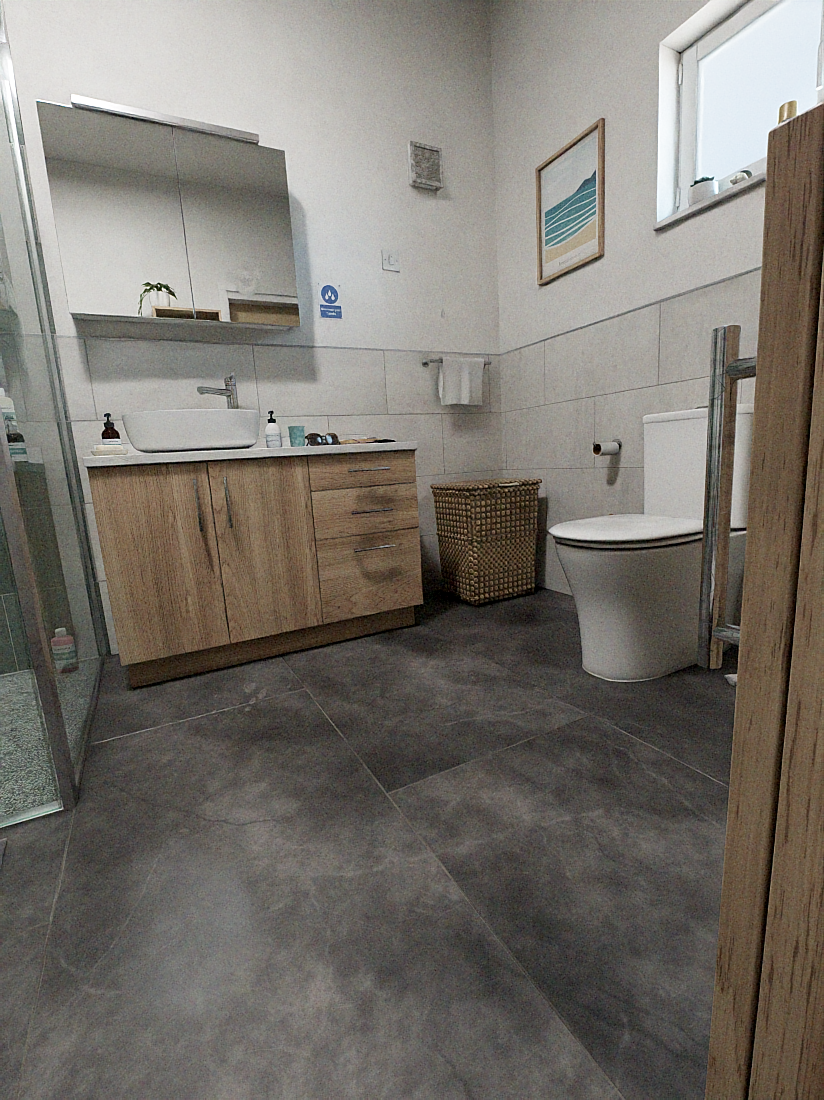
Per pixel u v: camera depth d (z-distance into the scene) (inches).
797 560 7.20
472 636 76.93
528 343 96.67
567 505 92.87
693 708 51.97
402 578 79.46
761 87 60.06
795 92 57.19
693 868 32.35
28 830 39.75
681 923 28.65
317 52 80.63
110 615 77.62
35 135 66.16
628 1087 21.32
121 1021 25.22
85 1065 23.34
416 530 79.46
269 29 77.03
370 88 85.23
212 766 47.11
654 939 27.82
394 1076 22.29
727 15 62.62
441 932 29.11
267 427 81.42
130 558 61.59
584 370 85.10
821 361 6.50
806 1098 7.91
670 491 66.61
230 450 64.68
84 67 67.49
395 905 31.10
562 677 61.09
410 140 89.65
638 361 75.85
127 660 62.95
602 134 75.64
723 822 36.10
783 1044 8.14
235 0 74.43
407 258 92.40
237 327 80.83
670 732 47.92
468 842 35.87
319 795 42.04
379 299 91.02
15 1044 24.37
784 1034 8.11
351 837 37.06
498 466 107.51
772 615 7.52
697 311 66.97
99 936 30.09
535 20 84.21
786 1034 8.08
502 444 107.07
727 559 9.78
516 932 28.81
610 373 80.58
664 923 28.72
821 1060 7.63
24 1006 26.18
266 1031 24.43
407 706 56.36
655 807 38.10
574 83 79.27
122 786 44.83
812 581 6.94
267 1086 22.18
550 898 30.89
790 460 7.03
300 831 37.99
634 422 77.93
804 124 6.33
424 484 99.85
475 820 38.01
